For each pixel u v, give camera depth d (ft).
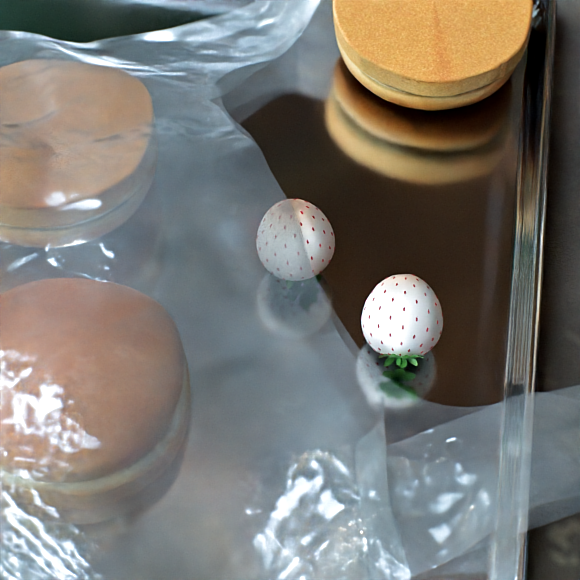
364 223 2.152
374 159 2.236
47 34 2.403
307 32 2.420
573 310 2.058
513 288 2.075
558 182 2.218
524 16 2.234
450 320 2.040
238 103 2.309
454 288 2.077
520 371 1.933
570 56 2.399
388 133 2.273
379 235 2.138
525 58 2.390
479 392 1.962
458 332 2.026
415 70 2.194
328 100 2.317
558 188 2.210
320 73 2.357
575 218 2.171
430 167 2.228
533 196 2.129
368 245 2.125
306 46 2.398
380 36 2.231
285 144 2.253
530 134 2.237
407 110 2.306
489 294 2.071
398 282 1.936
